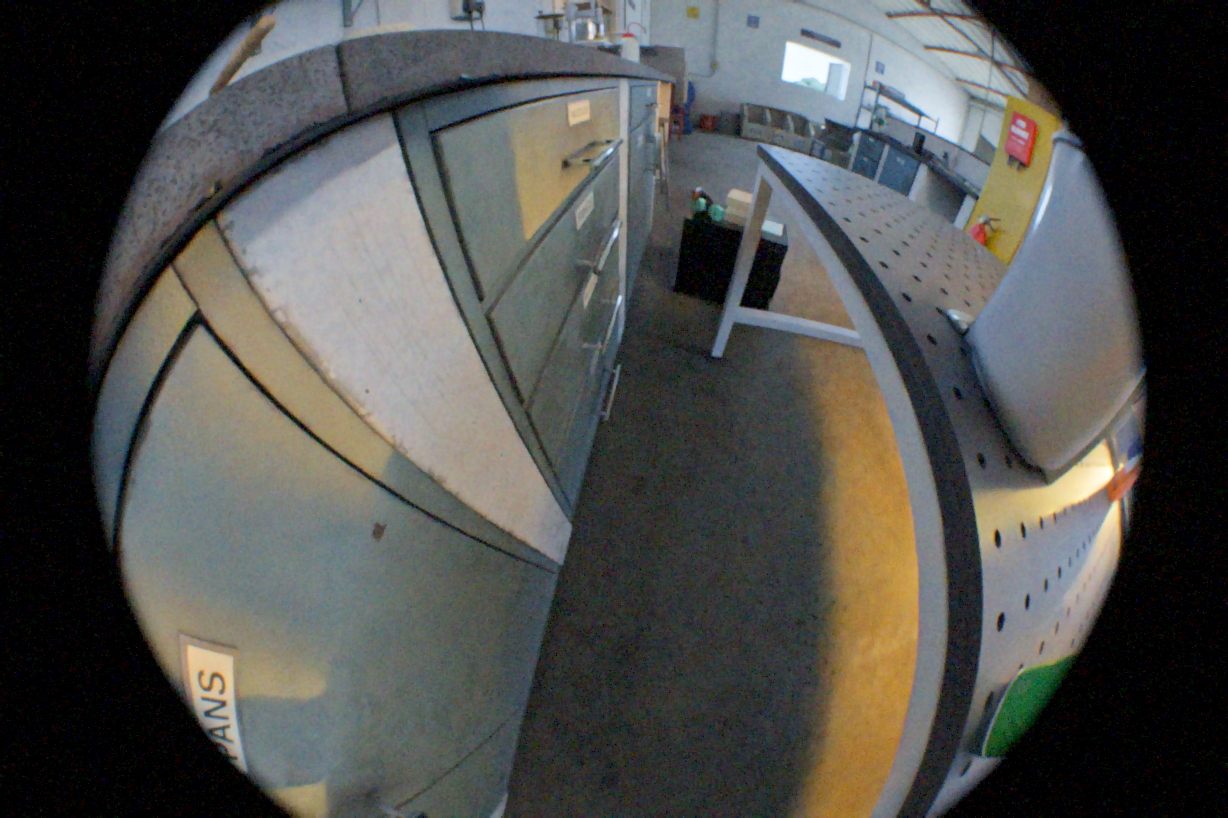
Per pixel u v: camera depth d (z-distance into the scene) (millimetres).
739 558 709
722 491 814
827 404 971
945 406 131
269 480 74
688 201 1921
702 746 428
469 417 245
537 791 341
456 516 237
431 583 193
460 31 73
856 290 257
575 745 439
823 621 586
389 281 136
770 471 842
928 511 138
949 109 1855
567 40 1097
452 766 164
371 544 135
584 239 459
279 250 67
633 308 1232
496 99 163
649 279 1348
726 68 3295
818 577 658
